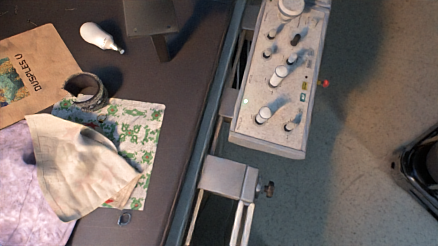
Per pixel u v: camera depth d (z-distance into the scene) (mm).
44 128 623
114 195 596
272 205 1456
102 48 690
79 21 730
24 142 600
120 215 587
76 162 588
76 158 590
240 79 1676
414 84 1710
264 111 675
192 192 666
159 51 659
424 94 1691
